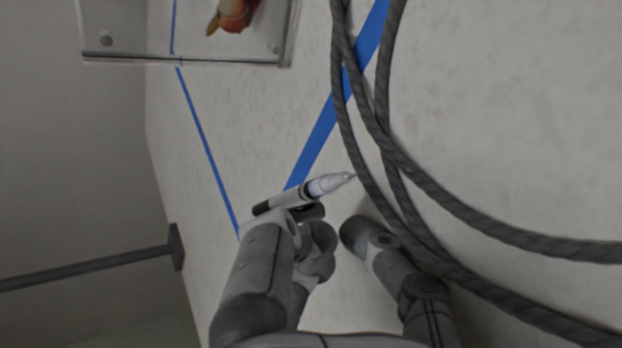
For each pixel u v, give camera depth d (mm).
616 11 83
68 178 907
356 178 173
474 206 121
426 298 116
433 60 127
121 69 730
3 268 1089
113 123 829
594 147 90
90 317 1632
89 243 1169
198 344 1997
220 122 333
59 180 900
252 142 275
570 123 94
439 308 112
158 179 686
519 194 108
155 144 663
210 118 358
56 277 498
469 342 130
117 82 750
